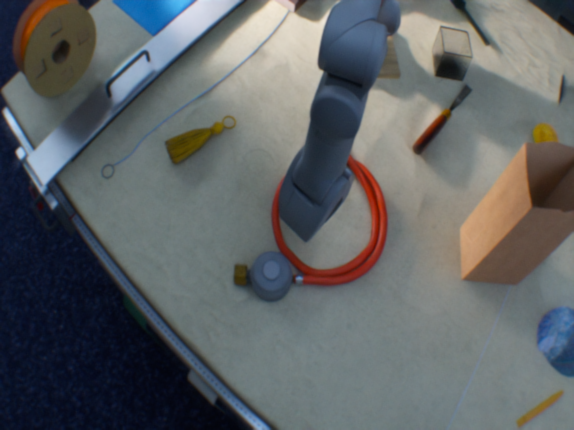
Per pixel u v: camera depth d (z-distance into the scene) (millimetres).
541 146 655
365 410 679
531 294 810
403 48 1105
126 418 1280
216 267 779
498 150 982
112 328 1435
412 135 974
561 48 1206
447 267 827
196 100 957
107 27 1040
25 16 789
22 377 1260
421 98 1030
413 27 1150
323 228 842
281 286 730
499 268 762
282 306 758
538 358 741
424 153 954
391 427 666
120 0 1089
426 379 714
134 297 780
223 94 973
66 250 1550
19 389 1233
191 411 1336
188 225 812
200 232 809
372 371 715
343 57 485
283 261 752
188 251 787
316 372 705
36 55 797
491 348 749
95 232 781
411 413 681
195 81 983
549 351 737
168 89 963
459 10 1215
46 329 1378
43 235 1562
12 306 1388
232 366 693
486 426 671
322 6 1149
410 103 1018
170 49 993
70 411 1245
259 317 743
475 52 1136
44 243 1546
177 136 861
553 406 690
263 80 1004
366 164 923
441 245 849
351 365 717
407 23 1155
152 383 1362
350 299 778
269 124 946
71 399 1269
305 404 675
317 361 715
